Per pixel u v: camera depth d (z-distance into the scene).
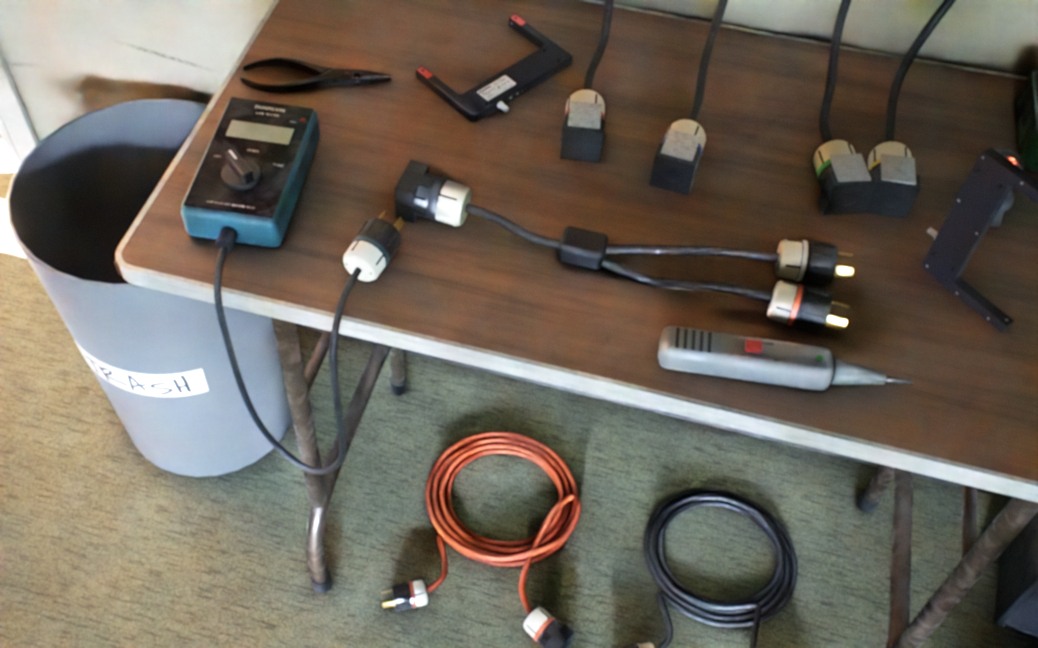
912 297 1.050
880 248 1.086
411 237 1.074
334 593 1.699
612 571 1.735
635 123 1.183
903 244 1.090
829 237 1.093
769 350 0.969
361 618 1.676
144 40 1.564
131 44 1.577
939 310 1.041
